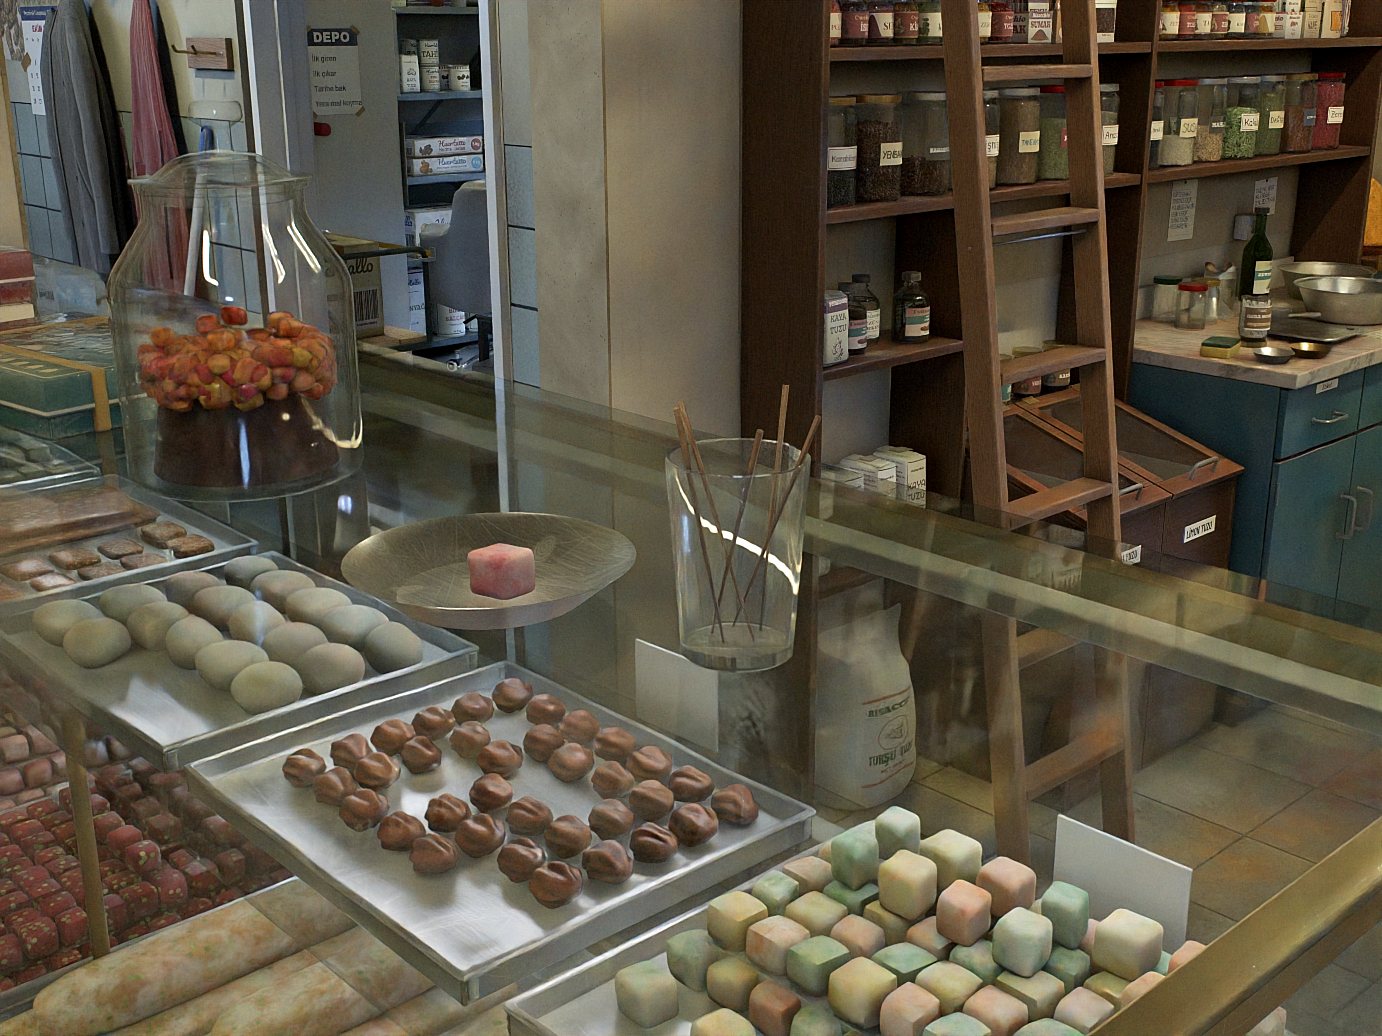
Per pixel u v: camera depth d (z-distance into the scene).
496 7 2.822
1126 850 0.863
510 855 0.943
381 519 4.235
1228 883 2.957
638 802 1.016
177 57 3.778
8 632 1.332
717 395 2.973
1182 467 3.496
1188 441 3.463
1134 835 3.033
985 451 2.658
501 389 3.068
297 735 1.118
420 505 5.306
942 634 3.345
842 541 0.921
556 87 2.714
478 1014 1.204
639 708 1.166
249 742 1.095
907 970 0.778
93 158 3.962
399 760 1.105
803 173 2.765
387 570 0.813
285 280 3.686
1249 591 3.478
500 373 3.059
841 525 1.010
